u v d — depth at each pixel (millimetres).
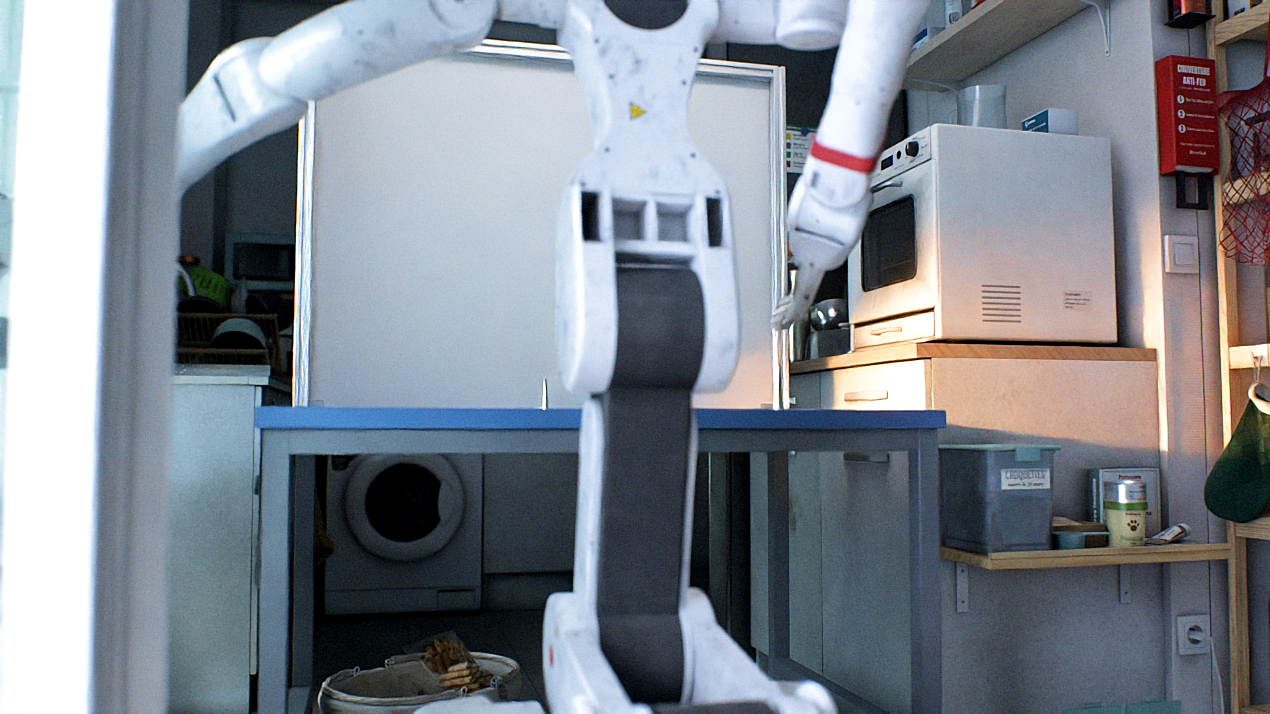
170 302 910
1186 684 2120
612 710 975
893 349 2132
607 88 1264
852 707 1917
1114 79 2319
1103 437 2132
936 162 2116
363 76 1239
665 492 1266
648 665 1257
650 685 1260
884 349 2170
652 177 1256
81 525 814
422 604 3997
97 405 825
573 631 1245
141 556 891
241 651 2623
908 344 2071
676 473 1266
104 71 840
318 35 1202
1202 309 2189
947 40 2613
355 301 2167
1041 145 2177
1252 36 2219
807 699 1006
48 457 812
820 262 1390
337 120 2182
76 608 809
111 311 860
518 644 3484
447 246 2222
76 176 830
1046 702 2061
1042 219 2165
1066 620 2084
